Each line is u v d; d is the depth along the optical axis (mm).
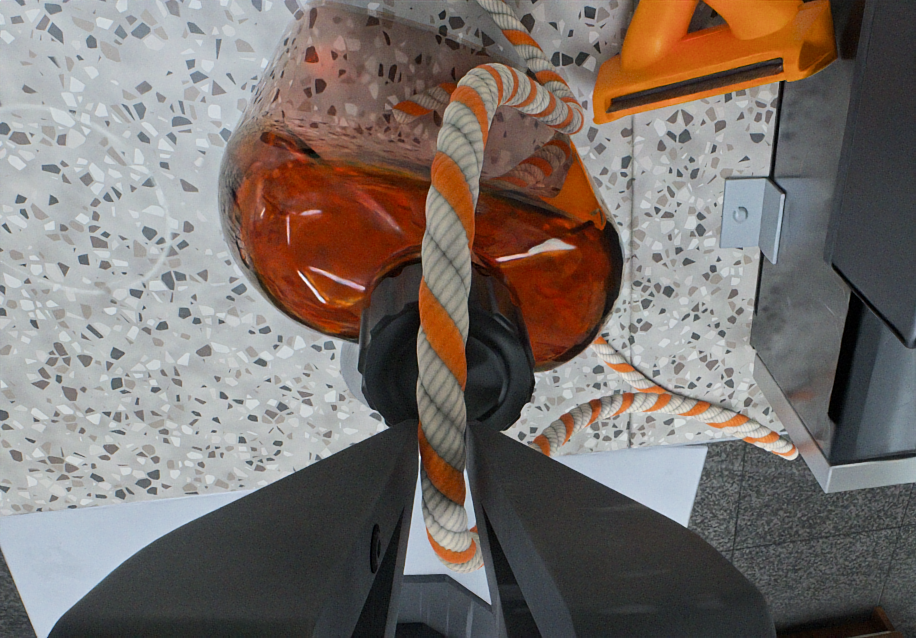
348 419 384
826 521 1806
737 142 345
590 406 270
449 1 290
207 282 330
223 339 347
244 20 279
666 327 394
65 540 495
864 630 2052
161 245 318
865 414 322
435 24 293
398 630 587
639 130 333
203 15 276
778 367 375
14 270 311
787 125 331
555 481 110
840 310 306
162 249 319
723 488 1670
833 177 298
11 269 311
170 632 66
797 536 1814
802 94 314
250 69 288
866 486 350
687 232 365
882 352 304
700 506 1687
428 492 133
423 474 132
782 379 372
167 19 274
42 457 361
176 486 385
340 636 81
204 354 349
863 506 1803
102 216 307
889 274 213
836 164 294
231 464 385
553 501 102
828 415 329
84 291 322
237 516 89
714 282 384
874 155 212
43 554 497
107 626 66
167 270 324
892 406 322
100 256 315
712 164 349
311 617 70
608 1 301
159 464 376
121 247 315
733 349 411
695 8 288
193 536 83
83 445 362
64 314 325
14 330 325
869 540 1880
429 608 590
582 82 316
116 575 73
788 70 261
